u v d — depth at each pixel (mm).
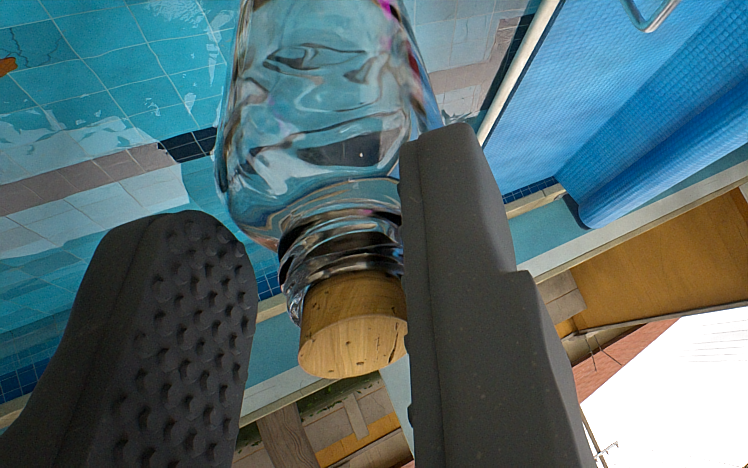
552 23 1211
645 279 5942
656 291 5828
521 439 53
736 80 1737
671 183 2270
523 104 1636
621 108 2234
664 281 5622
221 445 78
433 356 61
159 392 71
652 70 1932
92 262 79
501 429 53
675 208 3548
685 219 4956
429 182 79
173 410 72
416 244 72
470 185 79
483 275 66
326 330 73
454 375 58
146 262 77
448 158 82
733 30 1632
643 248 5759
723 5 1604
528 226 3161
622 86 1950
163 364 72
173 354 74
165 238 81
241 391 86
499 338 60
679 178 2210
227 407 82
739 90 1722
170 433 70
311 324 75
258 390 2460
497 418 54
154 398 70
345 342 76
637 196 2461
